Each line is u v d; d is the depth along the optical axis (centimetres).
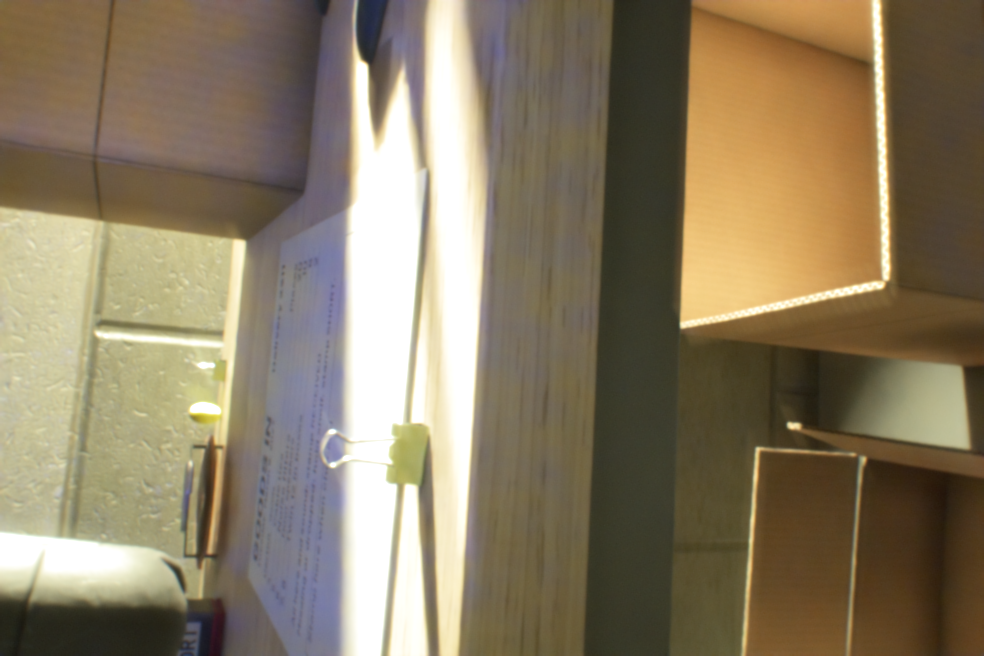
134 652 11.9
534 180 24.8
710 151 78.8
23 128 43.6
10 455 72.4
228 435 69.7
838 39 85.4
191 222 63.6
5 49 43.3
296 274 48.6
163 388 78.1
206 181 48.2
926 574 88.8
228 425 70.4
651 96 30.1
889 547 86.5
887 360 99.5
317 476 38.9
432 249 28.0
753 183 80.6
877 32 55.1
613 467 28.2
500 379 23.8
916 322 64.5
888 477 86.5
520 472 23.8
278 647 43.6
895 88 54.7
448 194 27.2
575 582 24.3
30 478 72.9
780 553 81.9
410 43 32.9
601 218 25.7
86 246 76.3
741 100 81.3
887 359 99.5
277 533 46.1
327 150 45.2
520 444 23.9
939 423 92.5
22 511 72.5
